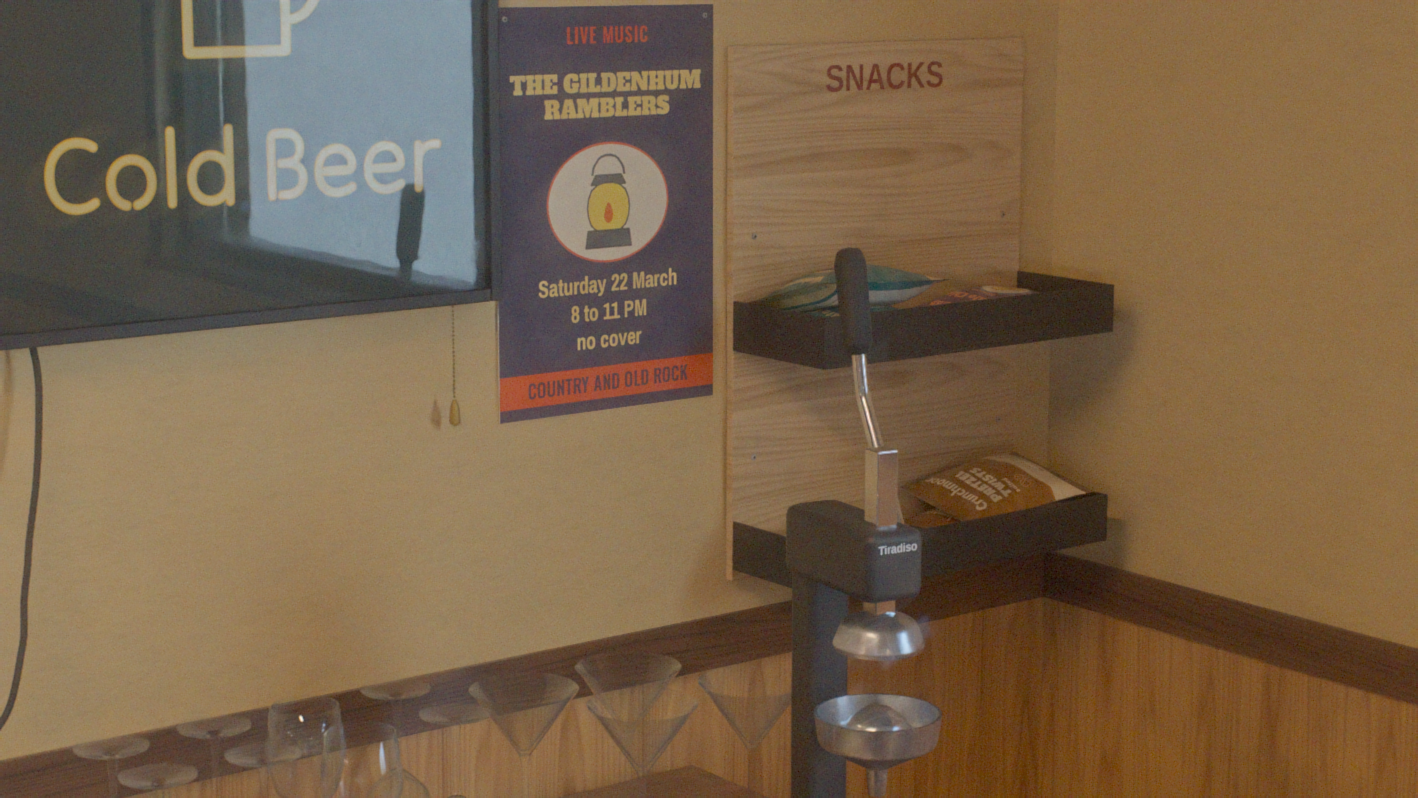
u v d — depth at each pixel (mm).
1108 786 3100
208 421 2405
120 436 2351
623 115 2648
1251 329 2839
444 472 2579
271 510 2461
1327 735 2815
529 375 2622
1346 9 2686
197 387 2393
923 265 2929
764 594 2870
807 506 2297
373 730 2563
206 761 2449
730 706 2863
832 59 2800
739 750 2880
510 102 2559
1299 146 2756
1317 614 2807
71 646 2351
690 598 2803
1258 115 2797
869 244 2873
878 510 2205
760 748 2900
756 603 2864
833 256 2842
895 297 2748
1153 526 2992
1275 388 2820
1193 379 2916
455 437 2581
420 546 2574
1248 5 2791
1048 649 3158
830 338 2648
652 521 2755
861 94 2833
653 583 2768
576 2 2596
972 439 3019
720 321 2773
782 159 2776
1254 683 2892
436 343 2551
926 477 2981
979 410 3019
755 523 2828
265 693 2487
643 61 2654
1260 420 2843
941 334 2746
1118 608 3043
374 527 2537
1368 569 2744
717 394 2785
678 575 2788
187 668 2430
